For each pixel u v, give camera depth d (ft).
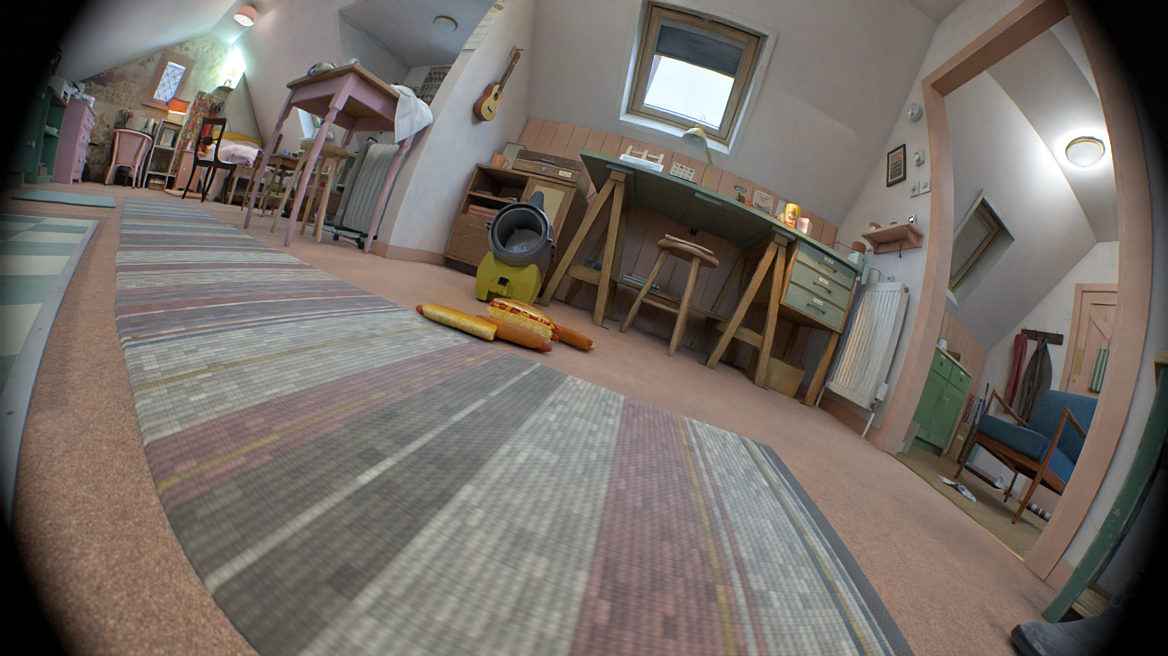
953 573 0.603
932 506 1.528
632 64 5.619
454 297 3.557
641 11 4.379
